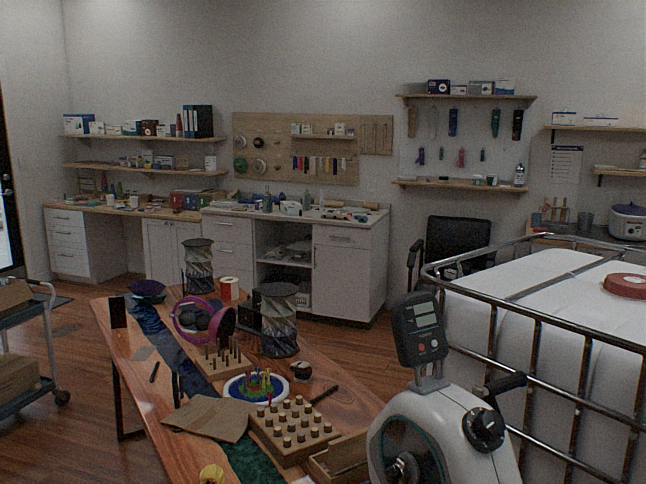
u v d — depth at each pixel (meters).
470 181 4.286
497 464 1.126
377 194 4.587
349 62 4.397
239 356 2.156
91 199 5.467
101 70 5.281
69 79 5.447
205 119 4.847
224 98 4.878
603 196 3.970
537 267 2.225
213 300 2.901
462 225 4.257
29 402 3.038
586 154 3.942
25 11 4.907
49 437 2.971
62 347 4.034
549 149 4.023
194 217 4.691
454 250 4.282
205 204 4.882
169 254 4.852
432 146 4.308
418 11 4.113
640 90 3.722
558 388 1.664
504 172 4.161
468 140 4.199
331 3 4.332
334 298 4.325
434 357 1.266
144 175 5.403
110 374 3.652
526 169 4.099
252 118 4.805
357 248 4.159
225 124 4.939
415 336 1.251
